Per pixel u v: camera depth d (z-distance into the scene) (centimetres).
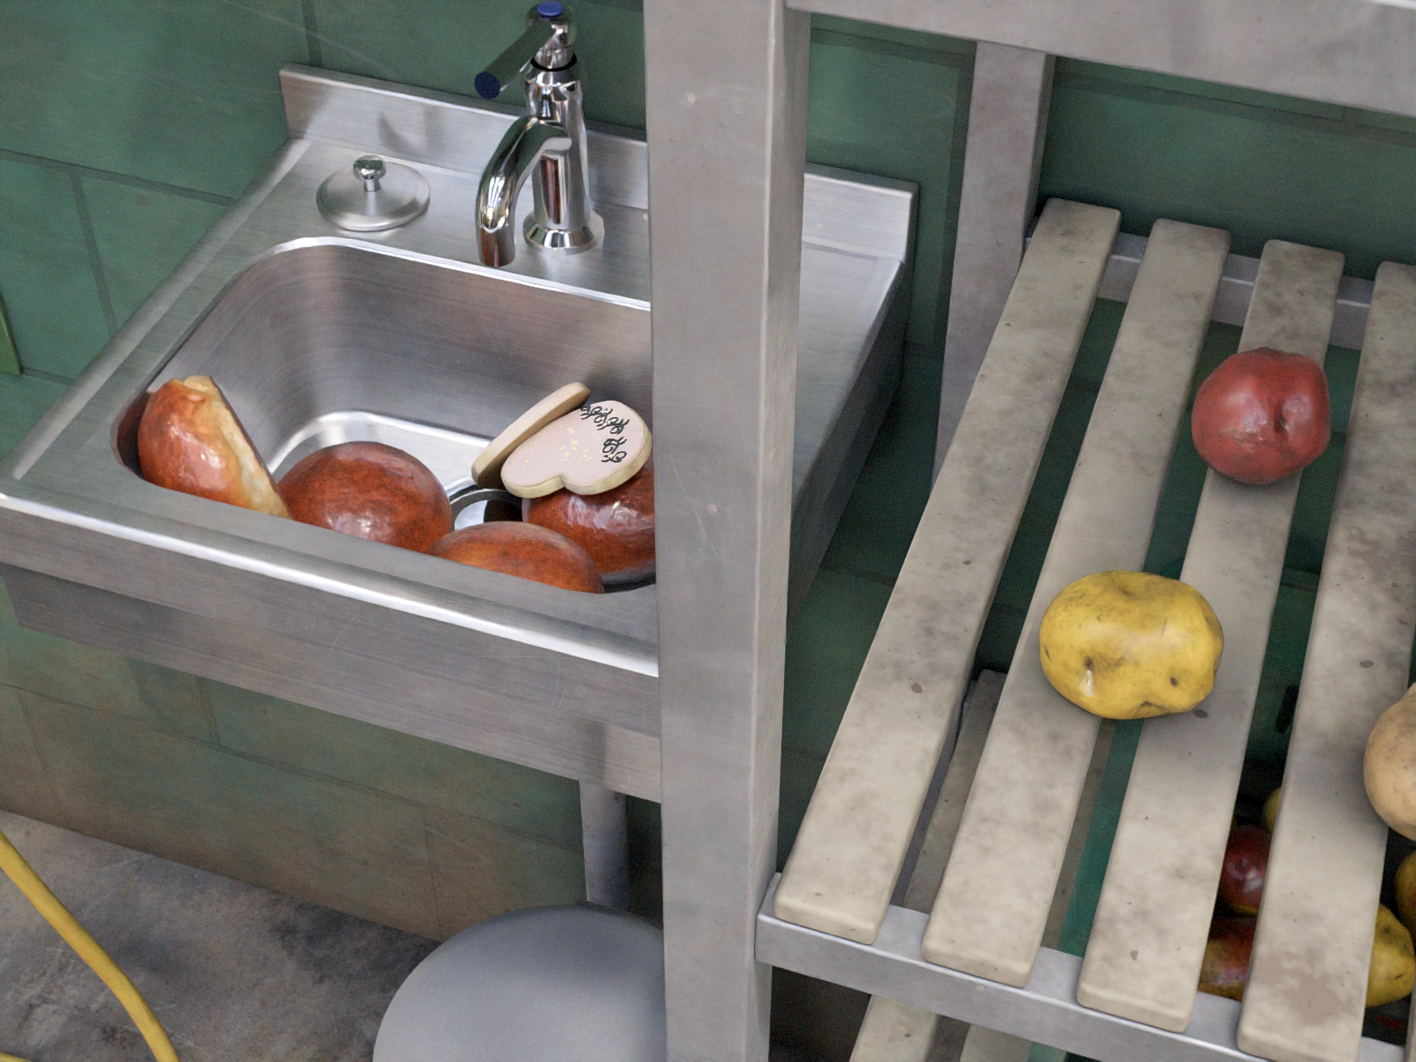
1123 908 77.7
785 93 54.7
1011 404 99.0
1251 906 115.2
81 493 104.4
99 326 148.0
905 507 133.3
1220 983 111.5
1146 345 102.2
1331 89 48.7
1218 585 90.1
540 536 107.1
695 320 59.4
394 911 188.1
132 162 136.0
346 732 171.6
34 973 186.5
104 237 141.7
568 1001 139.0
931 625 88.4
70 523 103.1
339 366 125.4
